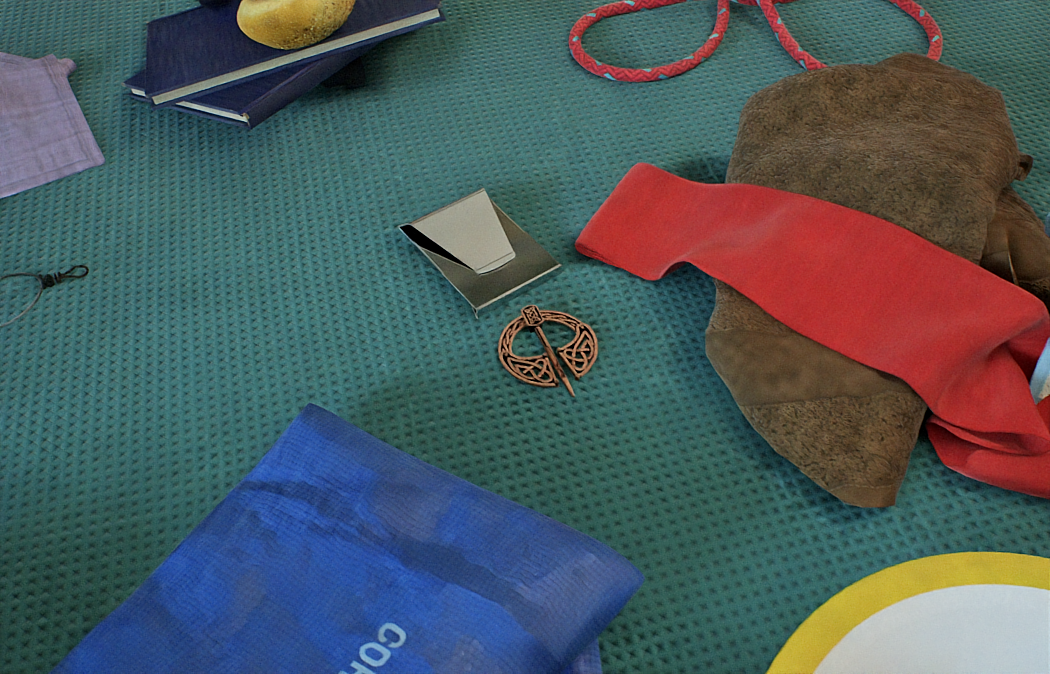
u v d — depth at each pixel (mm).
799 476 444
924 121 519
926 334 451
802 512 432
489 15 698
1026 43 676
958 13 701
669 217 551
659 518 430
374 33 600
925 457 451
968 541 423
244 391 476
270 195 570
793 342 466
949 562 364
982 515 431
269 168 586
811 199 514
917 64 560
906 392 441
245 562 378
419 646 348
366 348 494
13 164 586
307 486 403
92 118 618
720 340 469
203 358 489
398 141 604
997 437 446
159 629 358
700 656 389
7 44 672
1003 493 438
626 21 694
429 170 586
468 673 340
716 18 696
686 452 453
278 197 569
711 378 482
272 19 556
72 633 394
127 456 451
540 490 439
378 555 378
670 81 646
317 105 628
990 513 432
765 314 477
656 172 568
